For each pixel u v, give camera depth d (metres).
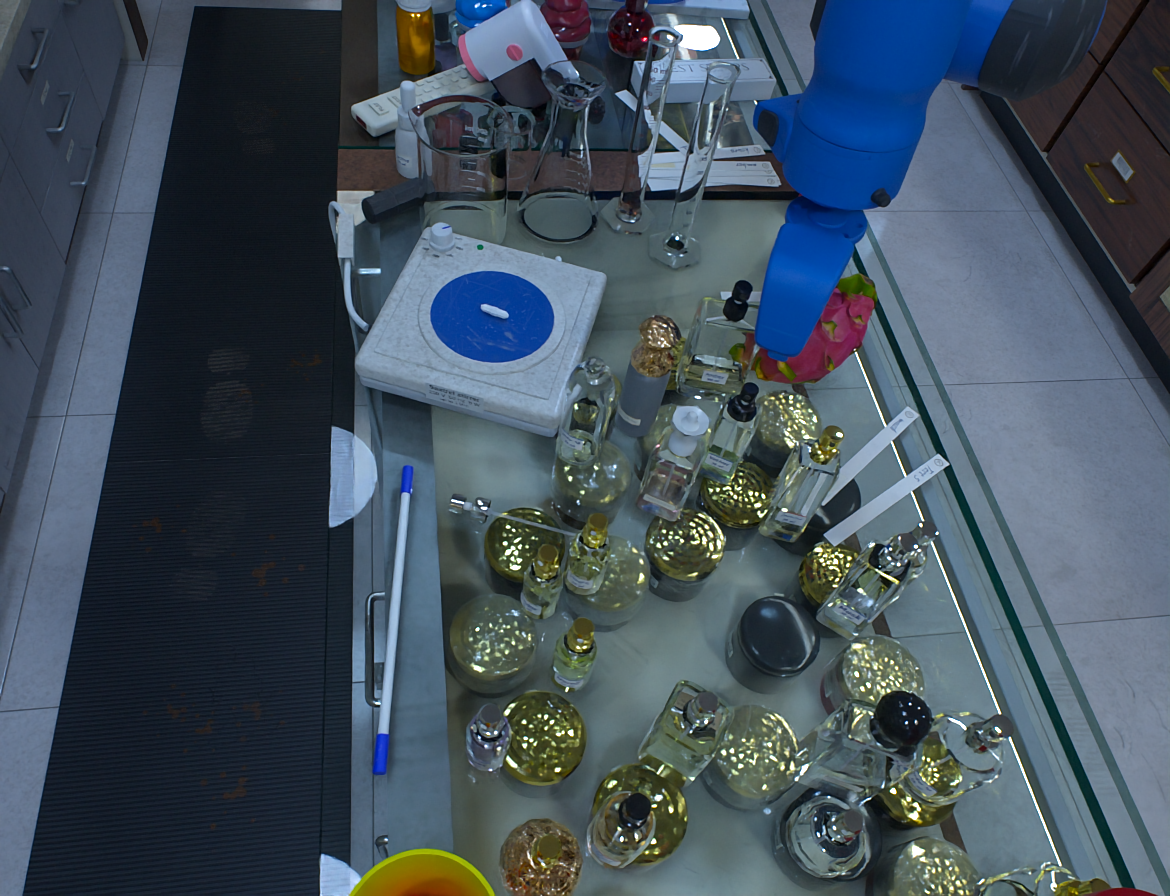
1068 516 1.826
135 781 1.359
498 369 0.706
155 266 1.955
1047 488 1.862
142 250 1.984
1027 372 2.047
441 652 0.631
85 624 1.488
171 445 1.701
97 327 1.849
